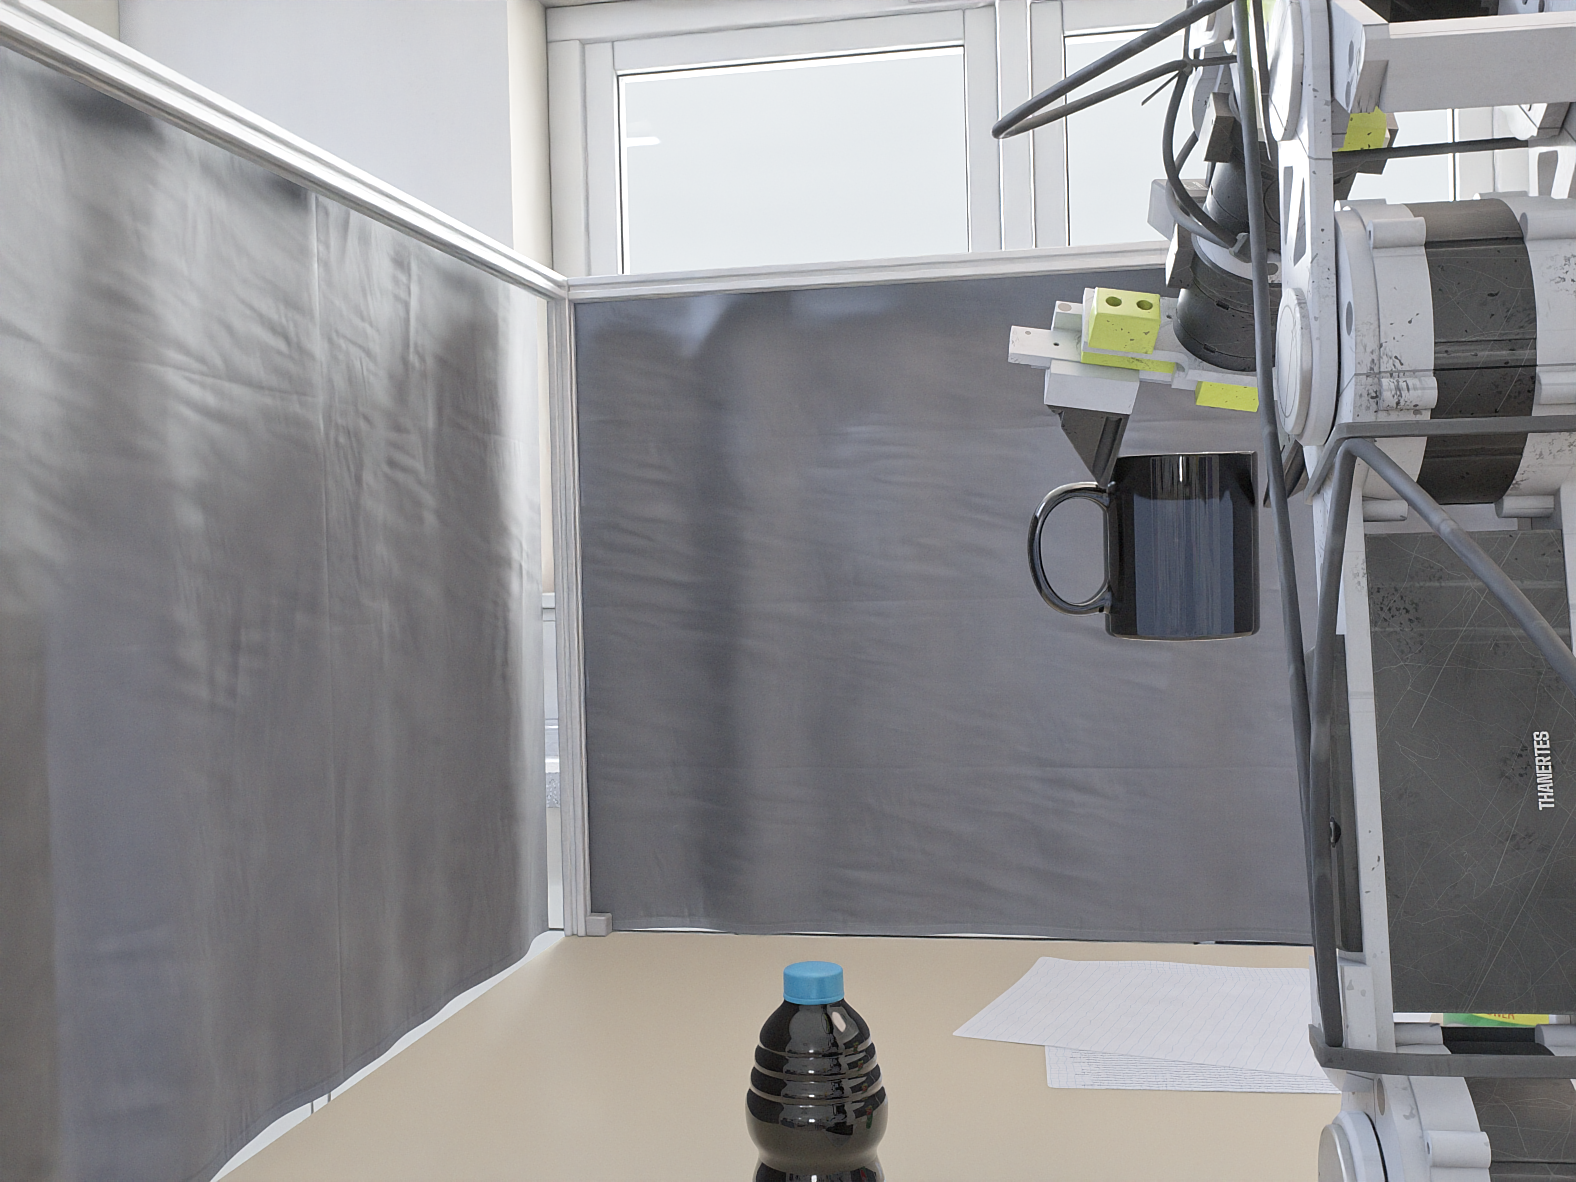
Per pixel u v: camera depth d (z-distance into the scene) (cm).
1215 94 65.3
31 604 73.5
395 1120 94.4
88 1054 77.9
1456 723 41.3
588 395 143.0
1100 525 134.4
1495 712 41.2
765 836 139.9
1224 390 72.4
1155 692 133.3
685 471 142.2
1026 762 136.8
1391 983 40.5
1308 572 131.1
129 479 81.0
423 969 115.0
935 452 137.4
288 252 97.8
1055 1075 99.5
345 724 103.3
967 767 138.0
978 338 136.6
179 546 84.6
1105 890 134.7
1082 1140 88.3
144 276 82.4
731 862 140.9
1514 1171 36.7
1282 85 44.1
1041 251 131.8
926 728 137.9
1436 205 42.0
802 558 139.9
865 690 138.6
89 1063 77.9
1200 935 133.3
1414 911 40.7
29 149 74.4
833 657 139.4
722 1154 87.6
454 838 122.0
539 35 251.3
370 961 105.9
